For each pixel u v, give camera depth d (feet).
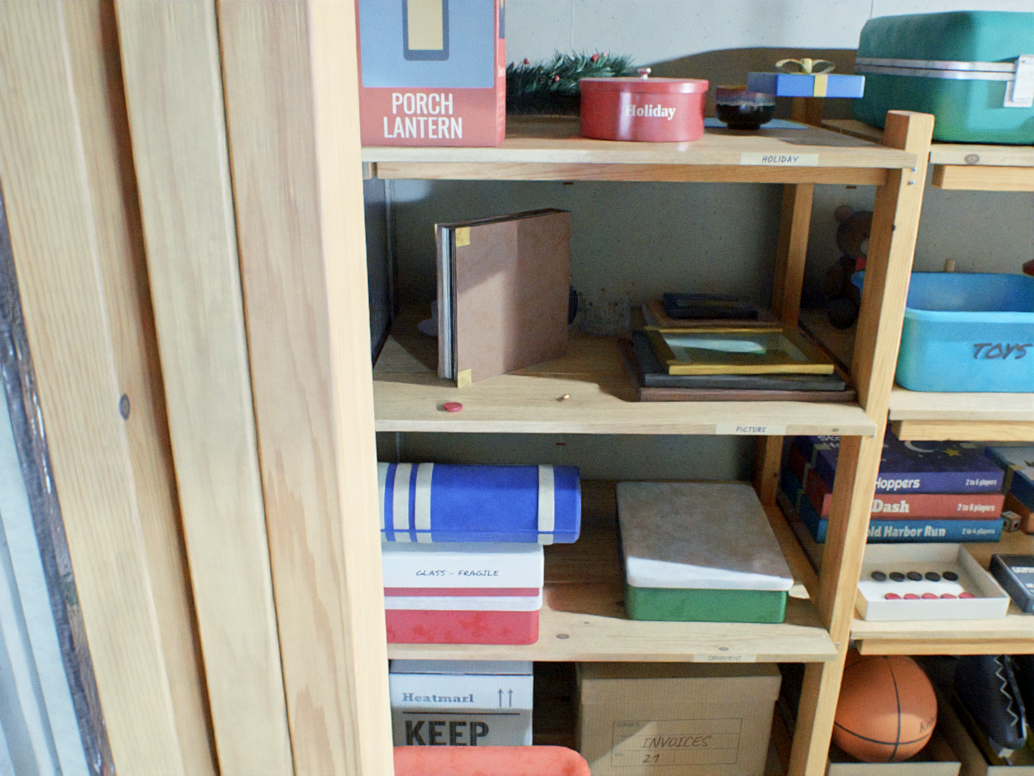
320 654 1.426
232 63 1.111
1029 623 5.321
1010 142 4.563
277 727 1.480
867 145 4.465
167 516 1.455
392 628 5.093
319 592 1.385
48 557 1.707
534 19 5.940
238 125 1.138
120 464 1.310
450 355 5.059
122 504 1.334
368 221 5.260
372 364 5.465
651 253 6.494
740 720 5.831
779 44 5.978
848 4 5.882
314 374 1.257
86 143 1.161
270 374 1.258
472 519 4.854
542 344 5.386
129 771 1.519
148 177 1.162
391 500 4.849
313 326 1.232
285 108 1.130
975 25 4.308
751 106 5.027
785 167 4.454
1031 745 6.186
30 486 1.653
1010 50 4.333
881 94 5.154
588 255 6.504
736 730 5.861
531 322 5.272
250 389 1.280
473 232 4.789
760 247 6.470
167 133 1.142
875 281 4.643
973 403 4.851
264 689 1.452
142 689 1.456
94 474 1.317
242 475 1.314
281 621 1.404
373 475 1.586
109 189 1.232
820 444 6.453
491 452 7.066
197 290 1.216
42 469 1.654
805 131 5.187
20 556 1.707
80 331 1.238
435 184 6.334
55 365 1.256
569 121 5.663
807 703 5.640
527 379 5.156
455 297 4.891
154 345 1.397
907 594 5.567
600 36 5.974
